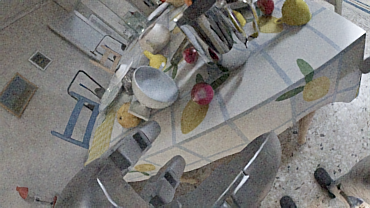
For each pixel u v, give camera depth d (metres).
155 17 0.970
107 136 0.449
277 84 0.163
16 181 0.636
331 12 0.124
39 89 1.279
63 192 0.055
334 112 0.520
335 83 0.147
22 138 0.895
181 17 0.223
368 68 0.091
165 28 0.473
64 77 1.673
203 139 0.229
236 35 0.182
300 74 0.144
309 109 0.199
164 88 0.324
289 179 0.563
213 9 0.153
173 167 0.157
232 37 0.181
